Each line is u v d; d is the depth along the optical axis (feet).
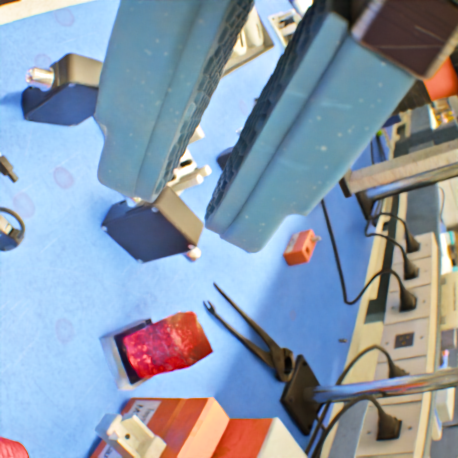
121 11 0.166
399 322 2.429
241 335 1.706
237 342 1.730
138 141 0.212
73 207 1.250
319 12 0.169
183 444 0.937
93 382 1.143
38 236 1.126
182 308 1.524
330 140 0.186
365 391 1.809
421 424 1.769
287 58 0.222
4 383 0.923
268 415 1.770
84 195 1.295
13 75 1.156
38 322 1.058
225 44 0.206
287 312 2.113
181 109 0.196
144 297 1.393
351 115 0.176
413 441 1.670
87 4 1.483
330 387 1.924
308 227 2.558
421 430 1.756
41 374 1.018
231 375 1.644
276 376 1.862
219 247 1.795
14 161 1.112
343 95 0.170
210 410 1.027
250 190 0.220
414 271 2.684
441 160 1.187
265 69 2.659
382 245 14.421
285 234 2.297
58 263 1.159
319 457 1.985
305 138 0.188
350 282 2.911
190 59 0.178
